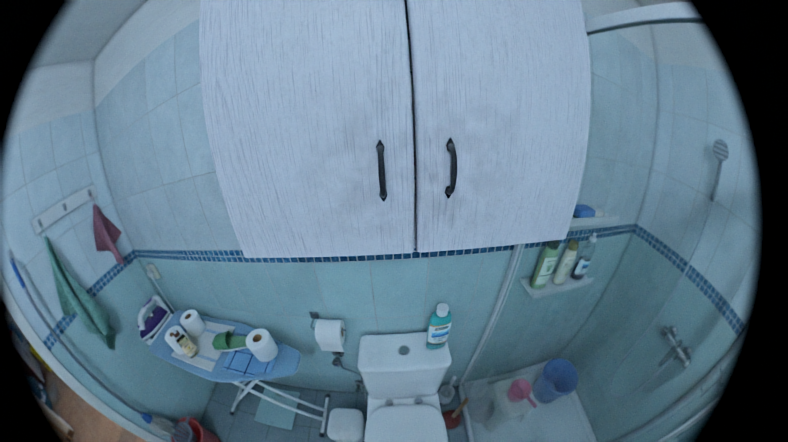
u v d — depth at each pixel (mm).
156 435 435
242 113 246
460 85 231
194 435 625
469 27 192
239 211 316
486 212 310
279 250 348
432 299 790
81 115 295
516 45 195
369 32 203
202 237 685
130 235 702
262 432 908
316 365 1069
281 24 191
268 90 234
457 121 253
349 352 979
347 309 822
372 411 808
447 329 721
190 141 519
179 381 837
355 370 1077
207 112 240
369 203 308
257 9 175
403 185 295
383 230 327
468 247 339
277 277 756
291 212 316
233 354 691
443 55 214
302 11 185
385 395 875
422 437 660
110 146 479
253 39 198
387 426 726
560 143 253
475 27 191
